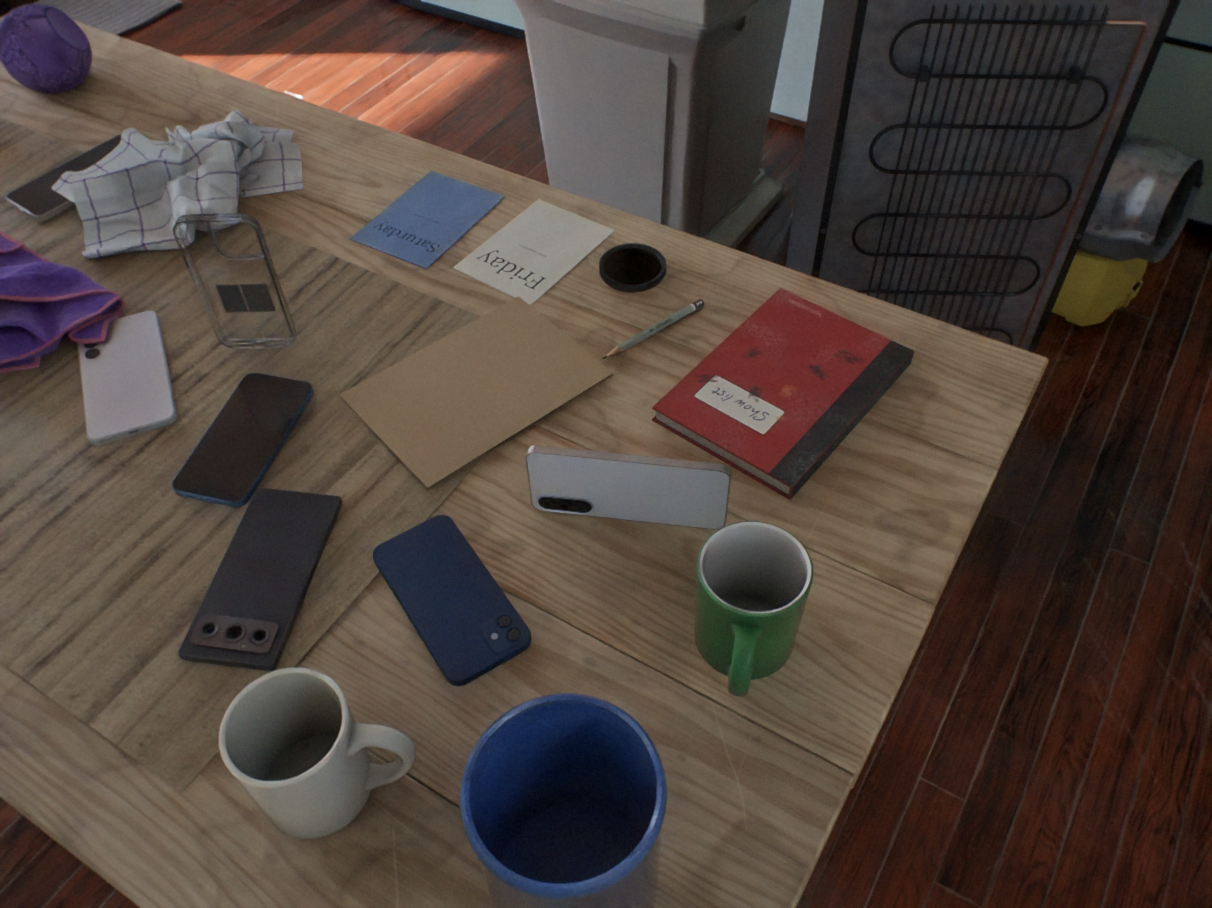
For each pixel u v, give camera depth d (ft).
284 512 2.765
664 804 1.746
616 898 1.764
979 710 5.014
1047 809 4.684
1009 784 4.766
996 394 3.045
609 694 2.425
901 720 4.989
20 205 3.739
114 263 3.548
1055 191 4.186
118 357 3.192
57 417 3.062
